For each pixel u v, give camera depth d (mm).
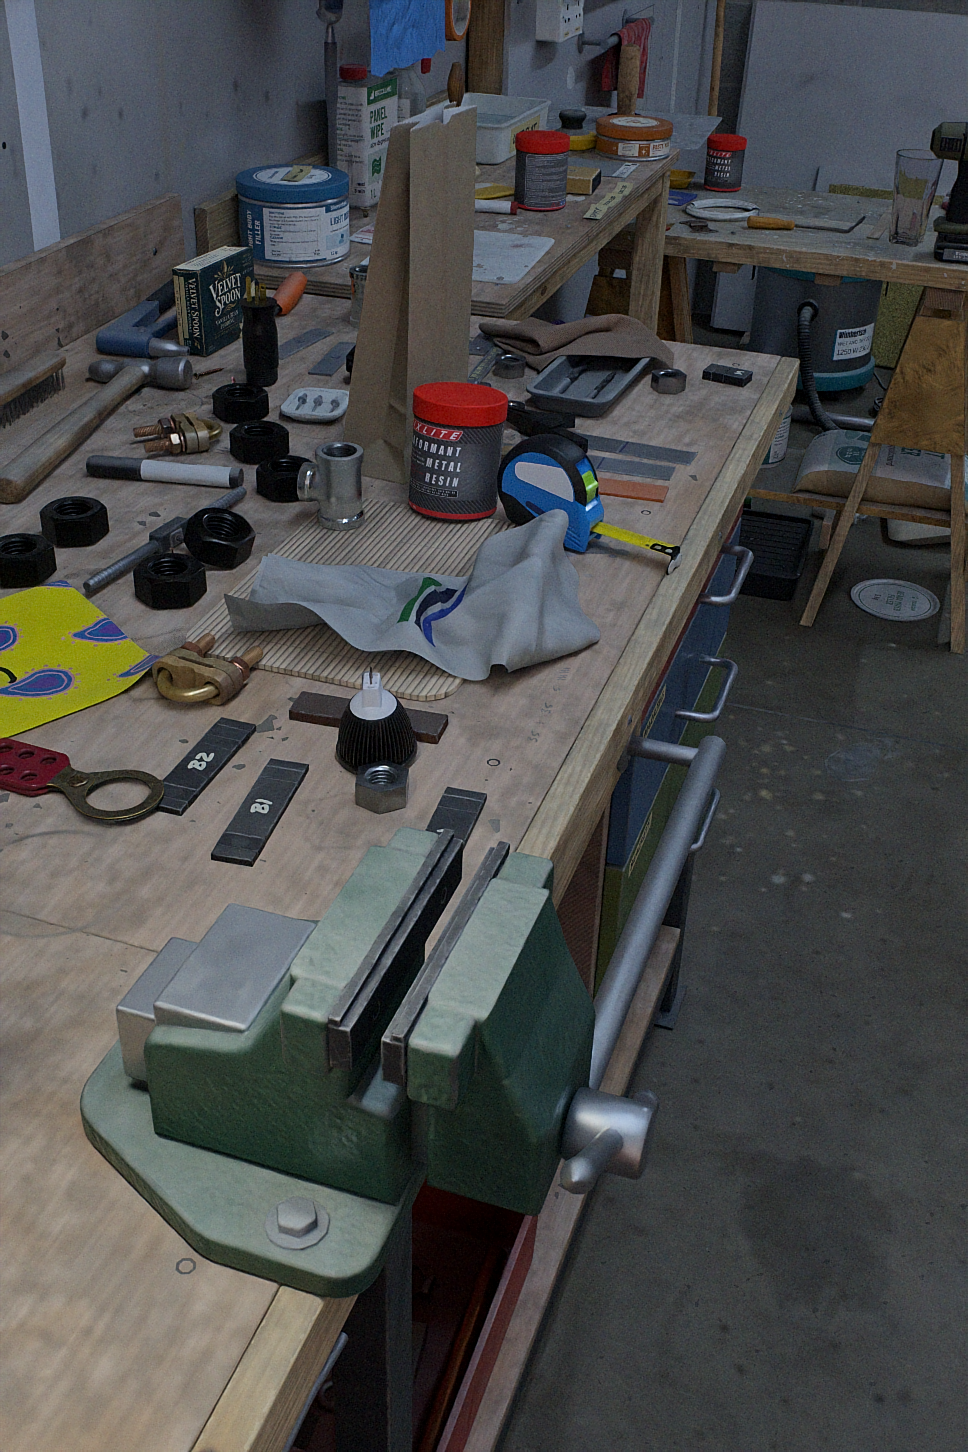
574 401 1417
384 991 583
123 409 1427
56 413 1416
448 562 1157
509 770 930
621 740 1008
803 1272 1696
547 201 2088
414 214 1172
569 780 922
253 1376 576
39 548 1120
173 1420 560
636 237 2532
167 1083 633
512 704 995
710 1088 1933
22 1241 626
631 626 1088
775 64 4185
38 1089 699
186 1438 554
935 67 4058
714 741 1136
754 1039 2009
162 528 1167
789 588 3047
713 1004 2065
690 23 3820
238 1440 554
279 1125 622
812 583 3141
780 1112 1900
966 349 2922
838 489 2890
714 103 4053
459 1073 548
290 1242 609
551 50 2763
